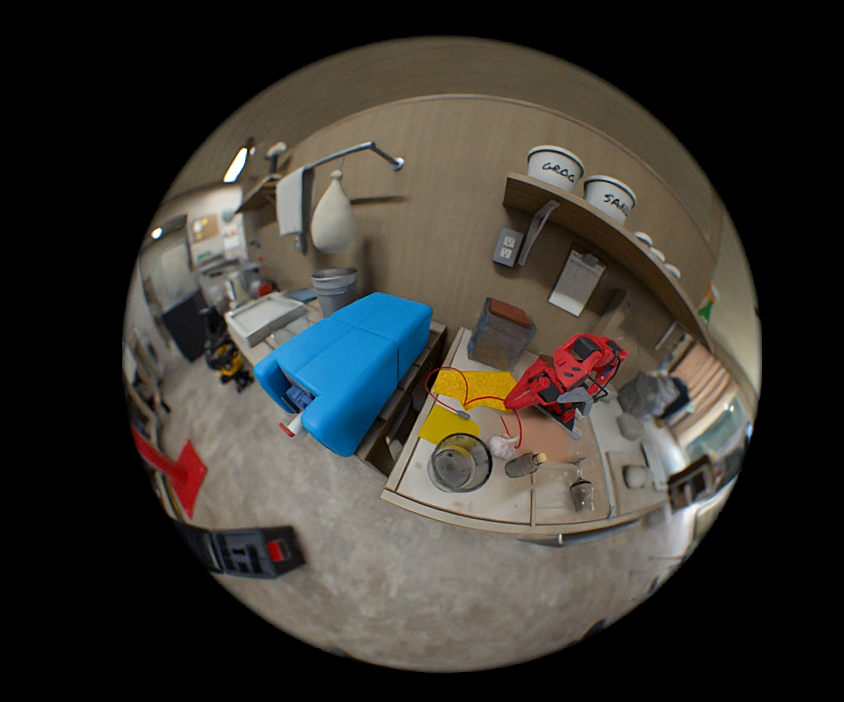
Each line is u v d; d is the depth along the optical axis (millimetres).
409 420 994
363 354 253
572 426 328
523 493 217
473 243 462
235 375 703
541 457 192
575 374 169
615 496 175
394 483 210
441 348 782
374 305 399
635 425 313
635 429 298
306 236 582
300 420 205
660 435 1150
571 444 310
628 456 256
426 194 388
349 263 635
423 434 291
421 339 452
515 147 211
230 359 609
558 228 335
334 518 476
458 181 337
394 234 508
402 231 494
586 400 177
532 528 162
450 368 457
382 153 242
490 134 199
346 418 192
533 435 326
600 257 325
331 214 307
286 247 655
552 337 564
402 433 913
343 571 257
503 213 370
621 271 310
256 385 861
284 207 316
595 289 390
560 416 351
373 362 246
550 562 349
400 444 854
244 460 441
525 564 375
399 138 248
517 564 383
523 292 508
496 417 355
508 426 339
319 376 197
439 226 454
